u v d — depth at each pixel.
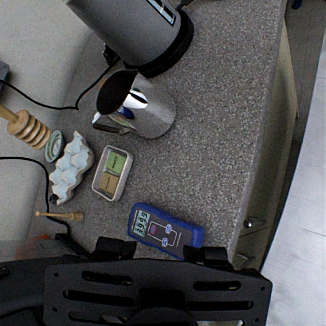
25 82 0.544
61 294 0.117
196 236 0.279
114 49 0.381
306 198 0.323
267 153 0.547
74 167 0.488
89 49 0.635
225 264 0.157
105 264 0.121
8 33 0.485
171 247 0.292
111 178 0.418
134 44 0.357
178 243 0.288
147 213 0.326
